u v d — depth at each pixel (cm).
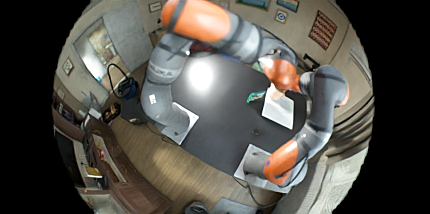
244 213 79.9
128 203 32.4
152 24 187.7
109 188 33.2
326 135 17.4
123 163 86.9
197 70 110.7
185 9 13.2
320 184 35.2
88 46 91.8
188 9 13.3
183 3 12.0
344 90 11.7
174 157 126.6
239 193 100.8
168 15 14.0
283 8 87.4
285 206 57.1
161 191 96.2
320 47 91.7
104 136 90.3
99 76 206.0
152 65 27.8
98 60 170.7
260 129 77.8
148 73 31.5
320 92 20.0
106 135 99.1
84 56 94.3
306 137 24.0
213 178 113.8
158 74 29.8
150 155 123.9
